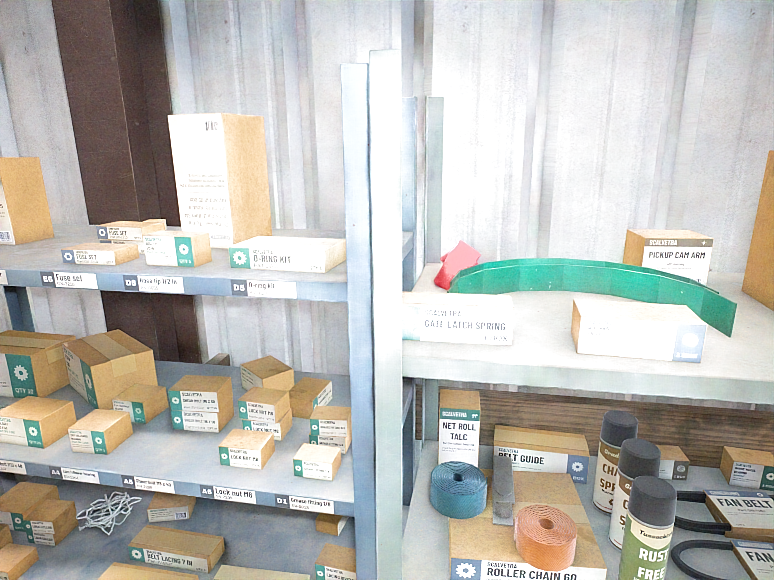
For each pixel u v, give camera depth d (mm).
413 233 1100
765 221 829
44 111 1472
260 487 842
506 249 1326
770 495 1010
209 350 1584
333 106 1309
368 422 758
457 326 666
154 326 1356
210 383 1016
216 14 1303
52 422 969
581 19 1153
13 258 885
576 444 1114
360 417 758
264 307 1503
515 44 1196
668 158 1223
